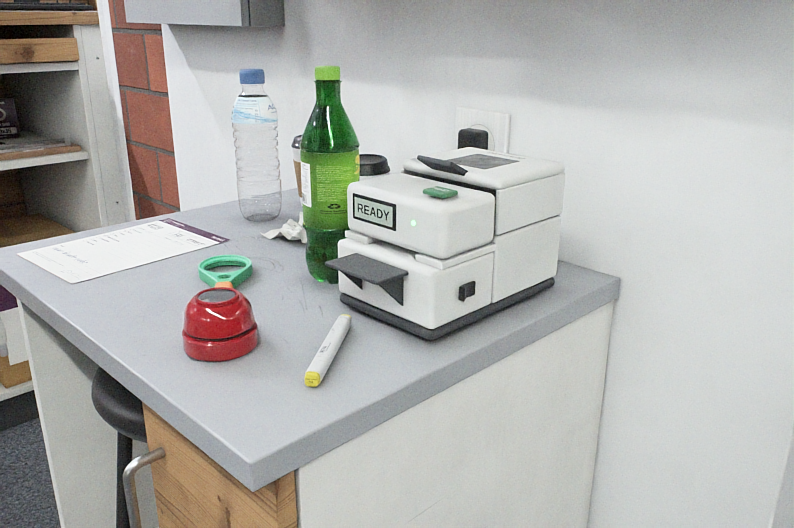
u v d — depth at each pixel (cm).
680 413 78.5
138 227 96.2
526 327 67.4
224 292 61.6
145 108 155.1
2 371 178.2
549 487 80.5
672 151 72.1
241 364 59.5
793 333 67.8
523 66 82.4
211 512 59.0
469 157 72.9
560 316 71.6
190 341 59.6
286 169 121.8
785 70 62.9
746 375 72.1
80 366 97.3
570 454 82.3
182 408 52.9
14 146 171.7
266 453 47.6
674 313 76.2
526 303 72.2
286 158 121.0
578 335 76.3
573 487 85.3
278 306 71.1
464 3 86.4
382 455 57.1
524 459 74.6
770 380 70.4
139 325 66.7
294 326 66.7
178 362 59.7
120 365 60.0
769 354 69.9
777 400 70.4
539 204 69.1
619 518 88.1
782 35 62.4
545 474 79.0
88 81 173.5
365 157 89.7
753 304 69.9
